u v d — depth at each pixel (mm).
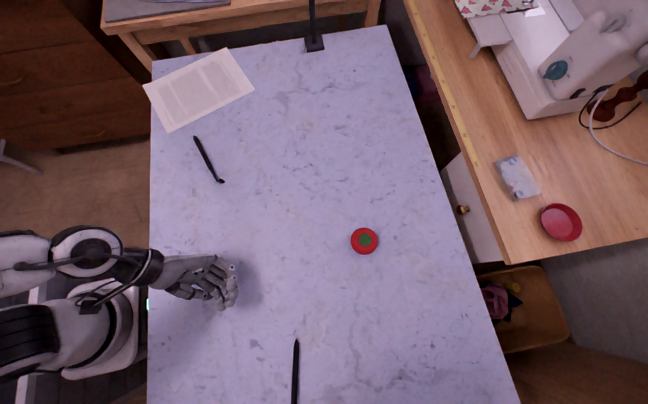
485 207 680
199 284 544
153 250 431
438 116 1634
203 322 589
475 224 756
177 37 924
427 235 642
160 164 711
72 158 1578
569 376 907
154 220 663
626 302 939
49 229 1445
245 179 694
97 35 953
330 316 589
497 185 683
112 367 676
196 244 643
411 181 686
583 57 572
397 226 650
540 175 690
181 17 835
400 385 547
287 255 632
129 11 822
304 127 740
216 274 556
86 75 1073
